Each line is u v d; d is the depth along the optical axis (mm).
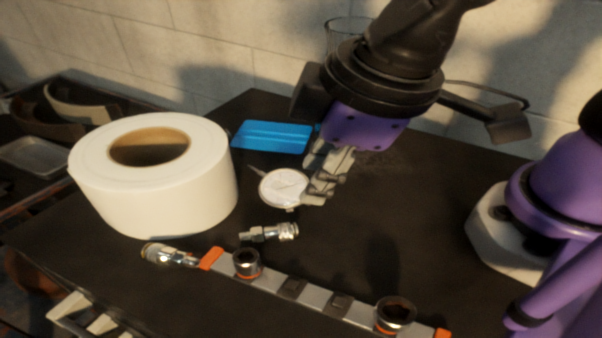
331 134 242
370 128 235
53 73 1352
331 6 645
